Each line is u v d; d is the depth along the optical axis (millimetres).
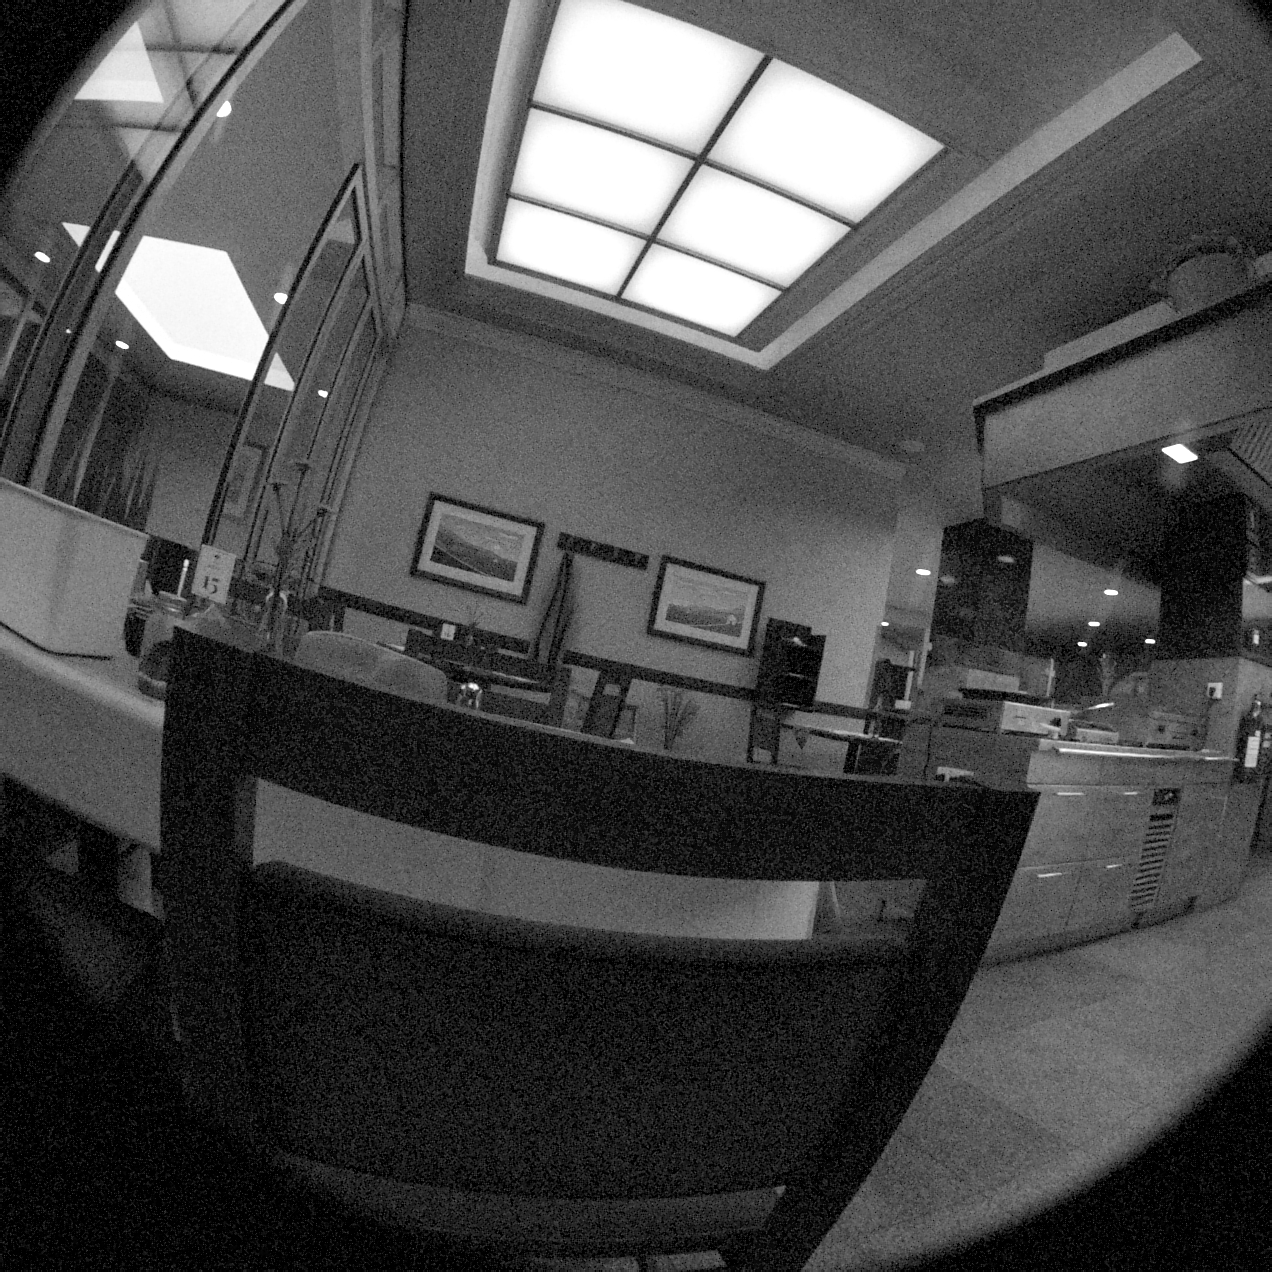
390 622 4043
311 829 470
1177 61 1604
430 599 4153
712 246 3388
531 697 4284
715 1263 540
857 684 5098
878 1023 296
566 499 4547
